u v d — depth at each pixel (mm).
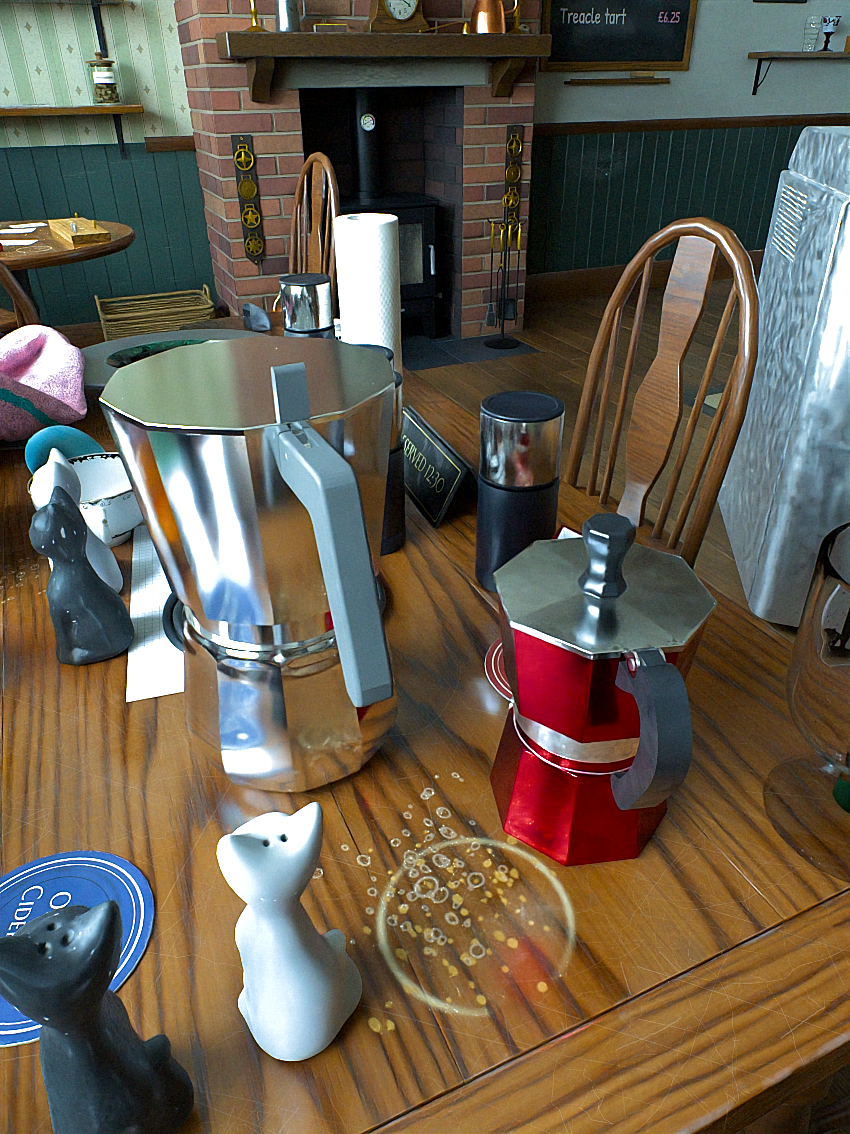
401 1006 326
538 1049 311
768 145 4583
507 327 3901
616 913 361
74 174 3293
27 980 228
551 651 326
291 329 875
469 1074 303
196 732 415
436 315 4027
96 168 3314
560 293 4475
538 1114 291
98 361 982
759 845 392
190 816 412
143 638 544
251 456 304
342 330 872
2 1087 301
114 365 981
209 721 399
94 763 445
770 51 4144
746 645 530
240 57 2779
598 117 4090
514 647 340
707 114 4332
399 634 545
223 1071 305
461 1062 307
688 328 1137
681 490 2396
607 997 328
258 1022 300
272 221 3228
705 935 351
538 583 352
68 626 507
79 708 484
